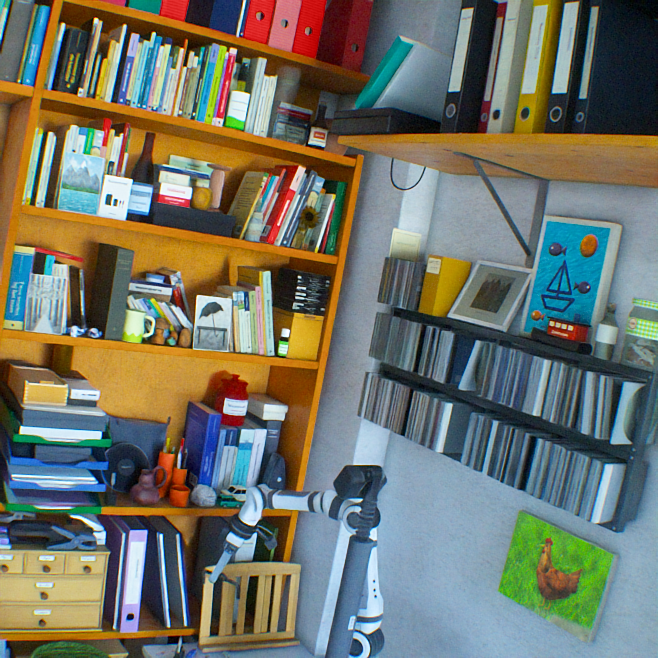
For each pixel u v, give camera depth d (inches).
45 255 81.10
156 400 99.33
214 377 102.72
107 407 96.30
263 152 96.84
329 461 98.71
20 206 76.71
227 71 85.51
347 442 96.07
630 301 69.97
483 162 75.56
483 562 81.45
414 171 92.02
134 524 92.27
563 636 71.51
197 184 96.20
